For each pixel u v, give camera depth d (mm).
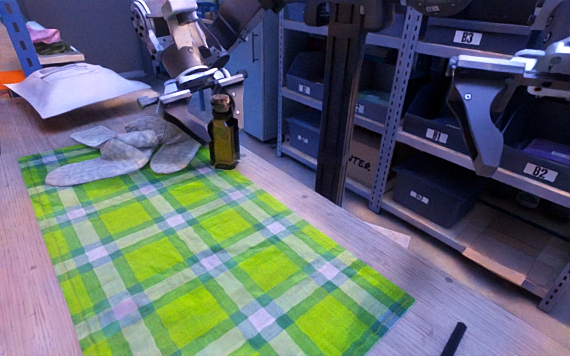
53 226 367
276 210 408
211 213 398
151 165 482
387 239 370
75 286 298
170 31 440
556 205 1738
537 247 1528
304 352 252
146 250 340
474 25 1216
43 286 298
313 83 1957
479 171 222
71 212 390
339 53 630
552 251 1517
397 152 1930
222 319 274
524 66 215
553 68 233
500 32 1164
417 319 282
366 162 1886
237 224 382
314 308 287
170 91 451
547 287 1331
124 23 4021
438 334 270
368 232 379
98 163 479
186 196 427
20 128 594
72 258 327
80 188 434
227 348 253
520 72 214
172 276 312
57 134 578
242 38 688
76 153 517
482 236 1584
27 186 433
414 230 1770
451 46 1305
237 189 446
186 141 552
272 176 480
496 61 222
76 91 600
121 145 467
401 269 331
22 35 745
